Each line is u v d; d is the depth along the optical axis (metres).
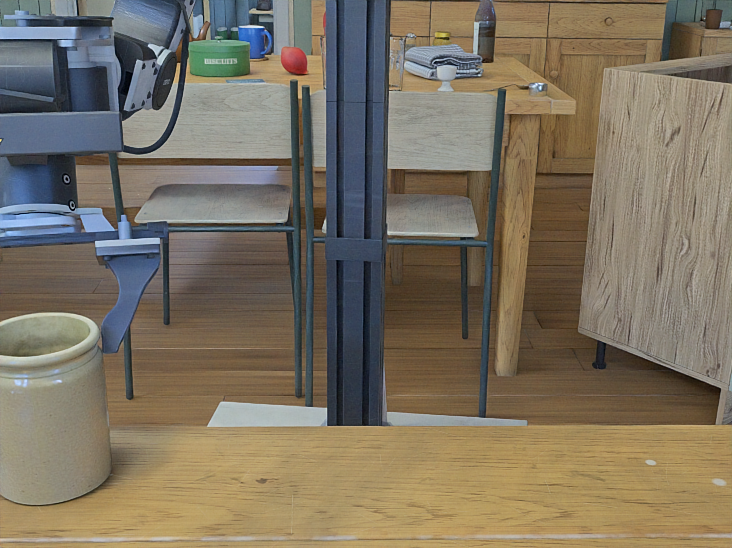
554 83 4.195
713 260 2.154
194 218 2.265
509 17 4.087
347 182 0.961
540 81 2.461
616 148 2.296
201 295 3.014
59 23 0.656
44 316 0.623
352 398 1.048
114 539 0.563
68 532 0.568
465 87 2.340
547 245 3.569
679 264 2.227
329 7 0.902
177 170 4.635
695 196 2.155
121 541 0.563
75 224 0.616
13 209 0.602
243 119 2.127
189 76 2.458
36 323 0.623
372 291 1.000
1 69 0.610
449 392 2.387
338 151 0.960
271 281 3.145
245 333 2.726
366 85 0.933
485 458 0.656
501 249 2.388
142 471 0.634
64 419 0.578
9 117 0.559
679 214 2.198
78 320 0.618
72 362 0.575
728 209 2.097
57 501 0.594
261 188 2.548
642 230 2.288
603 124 2.310
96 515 0.585
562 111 2.181
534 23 4.100
